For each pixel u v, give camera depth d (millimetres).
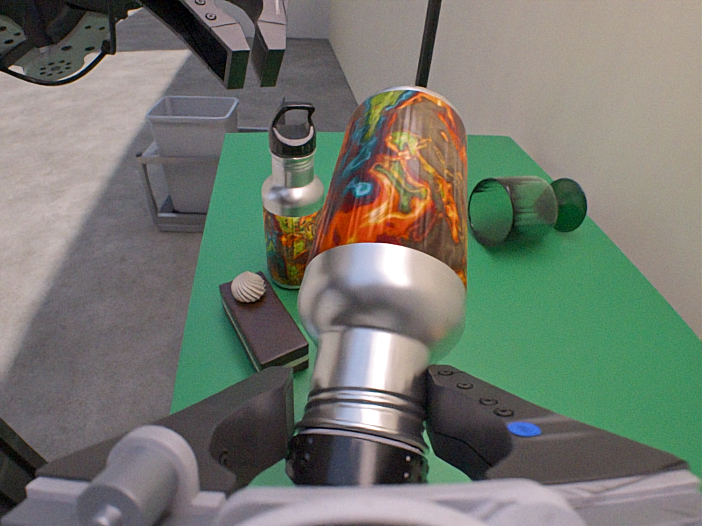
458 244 163
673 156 579
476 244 603
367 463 114
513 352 453
